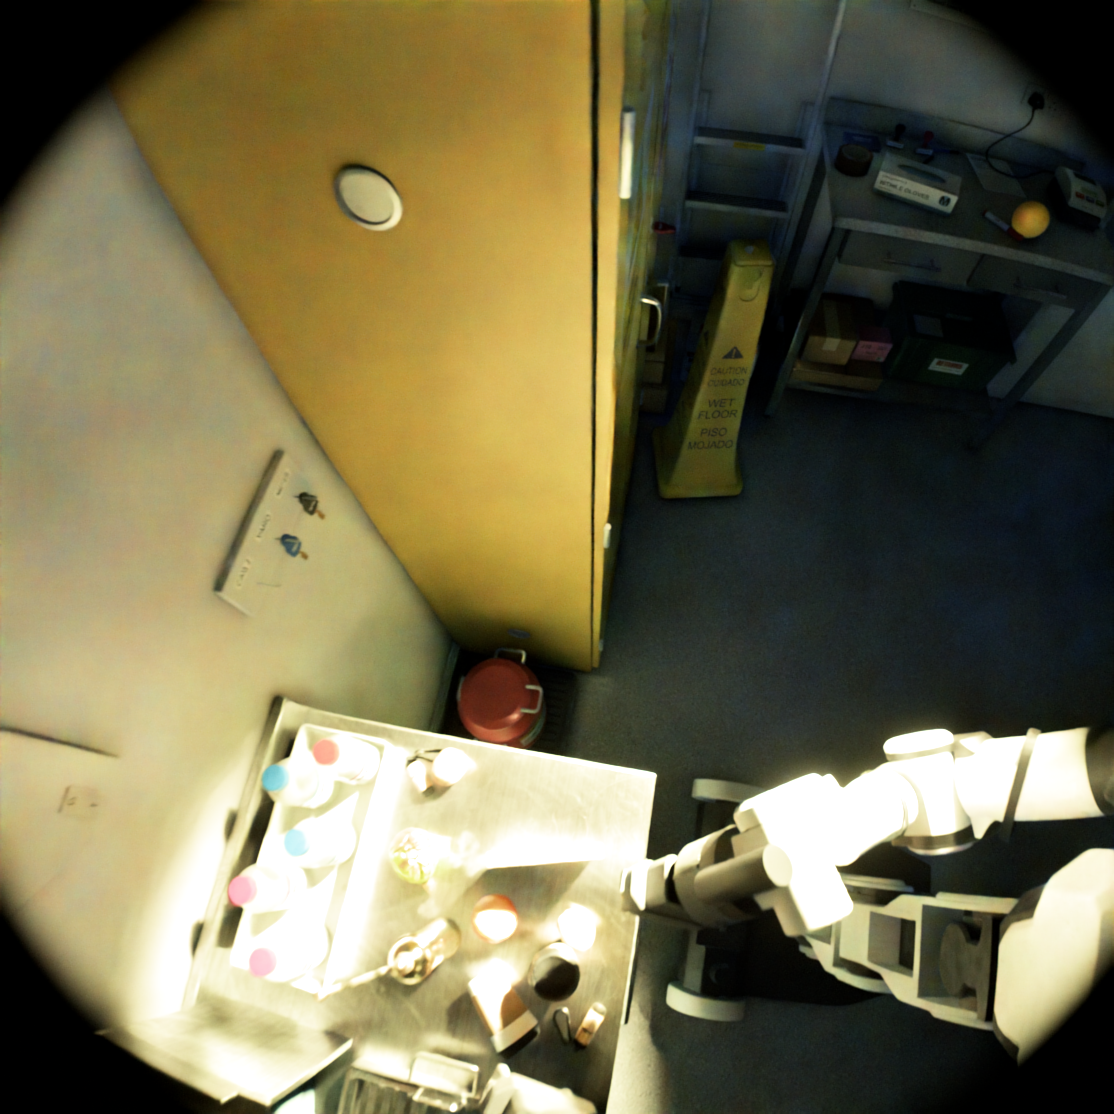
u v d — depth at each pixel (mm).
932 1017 1414
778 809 513
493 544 1130
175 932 686
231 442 707
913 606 1947
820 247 2134
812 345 2021
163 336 568
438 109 424
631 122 412
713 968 1324
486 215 506
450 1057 734
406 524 1118
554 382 690
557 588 1277
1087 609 1918
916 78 1528
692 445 1966
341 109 431
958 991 668
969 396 2090
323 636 1015
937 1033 1393
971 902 733
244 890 693
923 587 1976
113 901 577
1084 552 2015
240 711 801
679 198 1990
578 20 353
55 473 470
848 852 552
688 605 1973
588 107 407
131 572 577
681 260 2169
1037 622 1905
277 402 788
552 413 742
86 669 531
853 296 2296
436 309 618
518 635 1645
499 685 1491
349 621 1107
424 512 1058
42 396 443
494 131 435
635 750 1773
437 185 485
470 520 1055
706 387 1738
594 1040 742
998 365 1950
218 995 753
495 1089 497
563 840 860
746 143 1729
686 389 1911
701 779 1593
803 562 2030
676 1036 1437
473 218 511
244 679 802
